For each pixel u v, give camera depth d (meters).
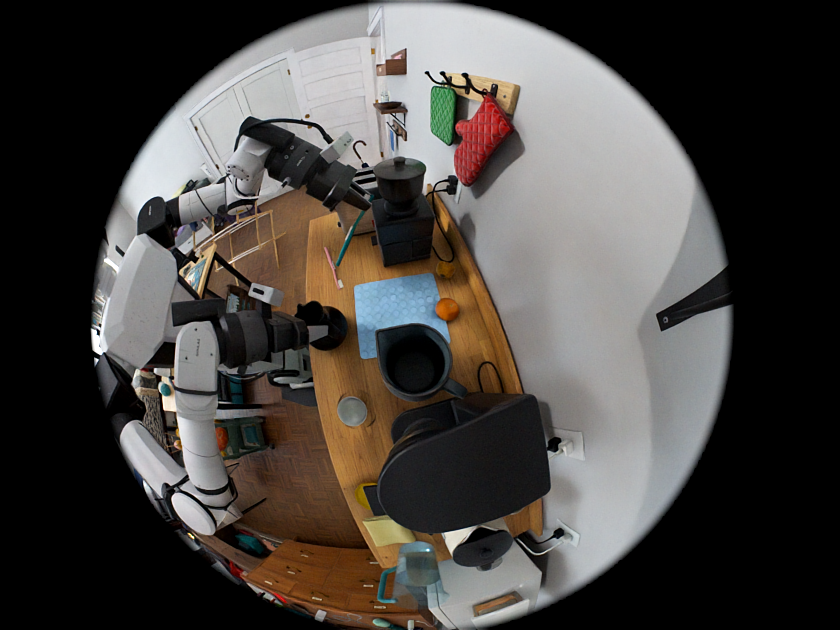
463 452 0.185
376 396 0.470
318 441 1.163
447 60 0.191
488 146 0.254
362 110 1.332
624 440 0.130
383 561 0.265
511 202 0.323
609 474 0.135
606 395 0.185
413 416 0.422
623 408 0.147
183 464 0.728
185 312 0.141
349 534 0.853
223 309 0.202
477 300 0.551
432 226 0.471
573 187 0.171
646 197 0.070
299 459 1.094
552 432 0.316
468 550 0.159
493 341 0.505
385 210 0.438
